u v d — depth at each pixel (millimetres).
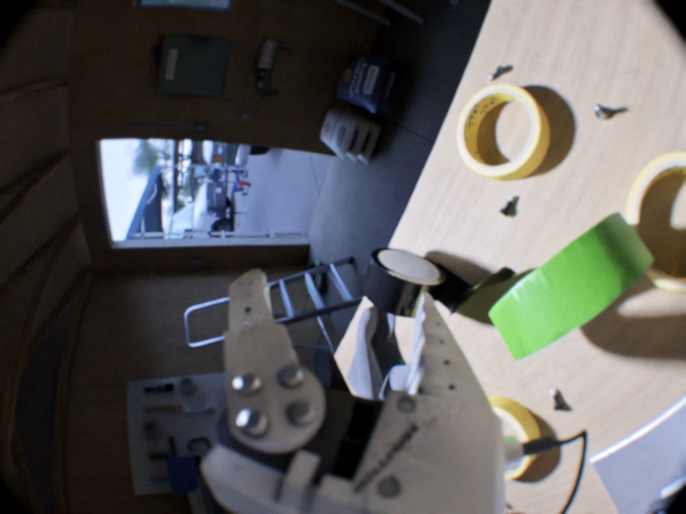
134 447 1119
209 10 1182
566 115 164
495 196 243
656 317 110
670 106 79
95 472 877
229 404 50
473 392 66
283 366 61
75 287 1771
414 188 1557
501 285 242
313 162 2829
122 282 2053
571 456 153
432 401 57
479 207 261
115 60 1098
